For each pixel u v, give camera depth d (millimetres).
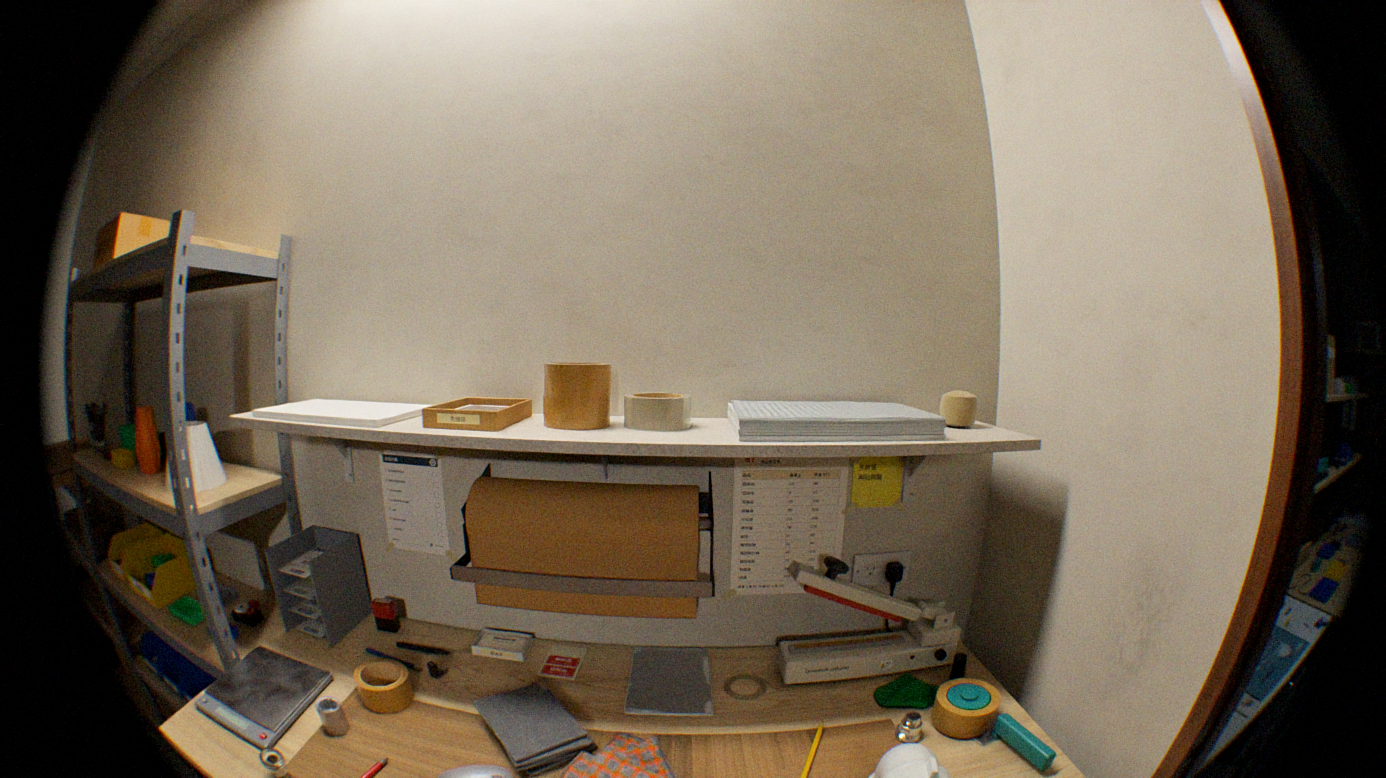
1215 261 388
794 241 892
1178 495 449
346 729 498
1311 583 663
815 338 903
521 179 862
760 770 571
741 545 916
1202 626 353
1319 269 252
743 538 916
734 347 897
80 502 474
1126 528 542
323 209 840
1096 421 634
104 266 465
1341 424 1018
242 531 864
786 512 917
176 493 506
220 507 613
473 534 719
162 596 586
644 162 871
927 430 695
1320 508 1083
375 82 828
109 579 495
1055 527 711
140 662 539
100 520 693
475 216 861
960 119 893
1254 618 268
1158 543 472
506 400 851
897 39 877
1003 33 767
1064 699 582
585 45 851
